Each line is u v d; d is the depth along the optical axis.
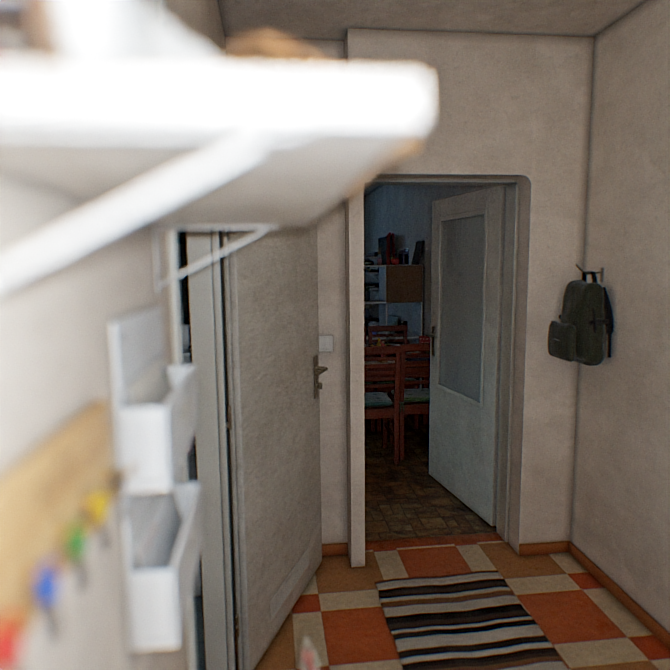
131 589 0.636
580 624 2.305
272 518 2.183
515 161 2.590
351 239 2.548
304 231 2.427
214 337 1.820
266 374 2.089
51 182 0.381
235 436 1.915
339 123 0.228
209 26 1.786
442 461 3.711
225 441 1.883
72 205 0.492
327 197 0.488
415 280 5.441
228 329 1.856
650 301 2.223
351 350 2.615
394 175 2.577
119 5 0.263
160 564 0.717
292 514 2.389
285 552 2.325
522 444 2.779
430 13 2.290
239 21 2.344
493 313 3.027
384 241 6.745
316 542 2.709
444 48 2.486
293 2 2.179
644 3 2.213
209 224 0.809
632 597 2.383
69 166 0.320
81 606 0.488
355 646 2.189
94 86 0.210
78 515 0.443
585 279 2.576
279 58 0.416
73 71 0.209
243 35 2.489
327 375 2.760
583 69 2.571
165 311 0.914
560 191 2.634
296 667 2.079
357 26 2.408
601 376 2.567
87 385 0.519
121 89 0.211
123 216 0.232
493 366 3.051
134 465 0.515
